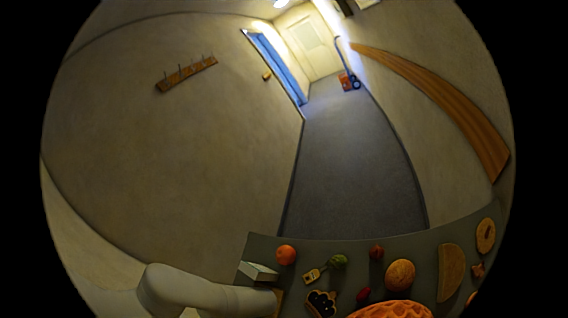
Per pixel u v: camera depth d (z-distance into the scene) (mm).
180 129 768
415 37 252
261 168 1362
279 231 1351
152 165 587
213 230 815
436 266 106
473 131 130
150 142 591
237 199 1048
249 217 1101
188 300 113
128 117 473
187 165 776
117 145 415
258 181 1288
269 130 1612
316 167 1717
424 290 91
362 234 914
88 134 246
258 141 1409
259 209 1217
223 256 807
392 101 1034
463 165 221
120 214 371
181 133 771
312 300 226
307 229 1244
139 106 532
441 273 81
